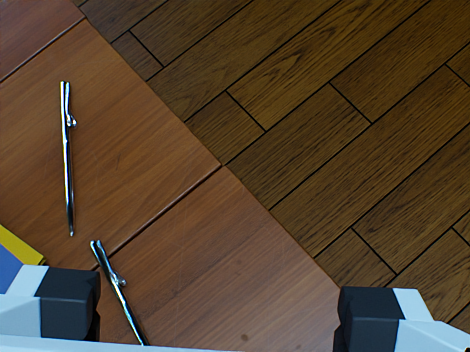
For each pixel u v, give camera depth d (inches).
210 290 25.19
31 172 27.19
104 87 28.10
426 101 59.19
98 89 28.09
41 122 27.84
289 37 62.10
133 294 25.36
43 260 25.31
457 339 5.45
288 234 25.62
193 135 27.14
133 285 25.47
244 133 59.54
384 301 6.08
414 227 55.88
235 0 63.74
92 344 4.42
